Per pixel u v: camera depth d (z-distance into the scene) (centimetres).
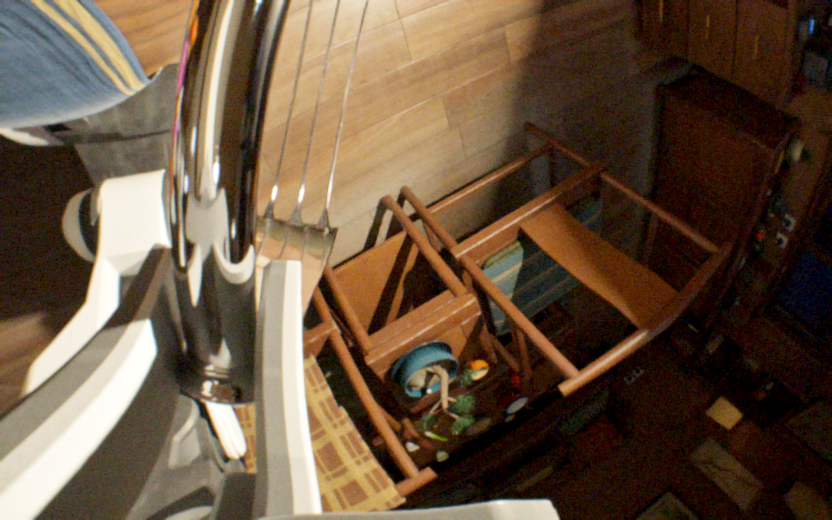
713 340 298.2
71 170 77.6
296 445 5.1
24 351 92.0
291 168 124.1
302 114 117.6
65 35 26.1
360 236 153.2
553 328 191.3
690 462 284.5
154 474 29.8
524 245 135.5
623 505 269.5
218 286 6.7
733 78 144.7
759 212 190.5
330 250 15.1
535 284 148.4
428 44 130.6
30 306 87.1
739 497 247.5
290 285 8.2
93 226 40.0
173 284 7.2
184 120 5.6
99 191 41.8
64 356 32.4
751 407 269.5
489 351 131.4
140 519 27.4
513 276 137.9
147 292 6.1
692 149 207.7
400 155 146.4
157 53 30.7
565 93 176.9
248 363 7.7
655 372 367.1
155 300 6.0
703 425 309.2
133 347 5.1
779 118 177.8
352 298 135.8
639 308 102.3
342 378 117.4
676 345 329.8
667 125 215.2
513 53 151.3
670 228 252.2
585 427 317.4
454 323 112.4
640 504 266.3
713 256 109.1
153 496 28.5
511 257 133.1
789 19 106.2
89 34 26.7
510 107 163.8
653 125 229.4
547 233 130.4
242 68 5.9
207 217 6.2
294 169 124.7
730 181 193.4
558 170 200.0
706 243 113.4
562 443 276.4
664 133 223.3
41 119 27.9
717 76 213.0
